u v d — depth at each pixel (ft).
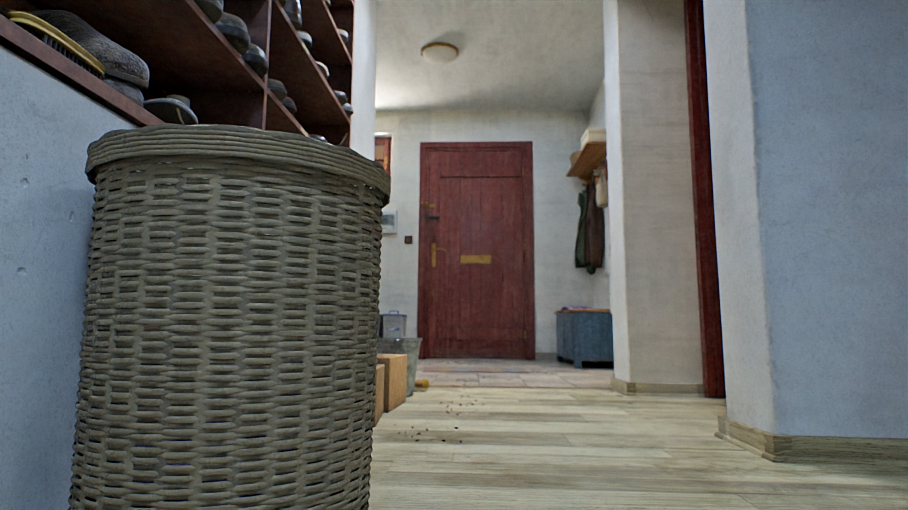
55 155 2.449
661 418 6.337
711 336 8.412
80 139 2.601
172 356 2.044
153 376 2.033
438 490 3.451
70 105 2.540
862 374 4.441
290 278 2.181
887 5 4.847
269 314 2.130
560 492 3.436
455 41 14.140
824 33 4.841
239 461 2.041
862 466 4.242
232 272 2.104
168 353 2.044
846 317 4.505
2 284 2.182
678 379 8.506
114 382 2.076
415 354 8.068
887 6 4.846
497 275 17.793
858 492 3.557
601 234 16.013
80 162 2.600
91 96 2.714
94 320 2.198
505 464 4.119
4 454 2.199
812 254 4.586
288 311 2.166
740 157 4.985
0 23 2.159
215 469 2.012
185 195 2.113
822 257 4.579
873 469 4.157
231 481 2.024
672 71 9.179
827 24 4.851
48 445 2.420
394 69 15.698
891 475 3.997
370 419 2.577
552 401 7.686
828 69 4.797
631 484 3.635
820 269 4.566
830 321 4.506
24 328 2.286
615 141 9.352
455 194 18.223
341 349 2.325
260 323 2.120
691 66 9.010
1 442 2.185
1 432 2.184
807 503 3.307
